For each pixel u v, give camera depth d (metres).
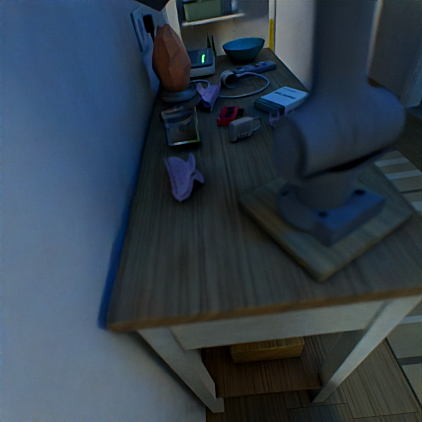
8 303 0.179
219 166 0.452
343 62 0.209
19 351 0.182
